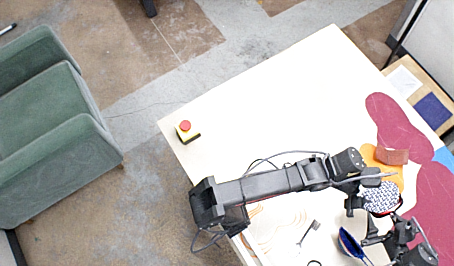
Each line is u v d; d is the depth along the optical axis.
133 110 2.097
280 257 1.064
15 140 1.568
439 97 1.888
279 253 1.069
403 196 1.121
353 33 2.265
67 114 1.613
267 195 0.707
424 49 1.942
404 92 1.908
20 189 1.413
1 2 2.562
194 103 1.290
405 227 0.766
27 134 1.579
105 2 2.473
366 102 1.265
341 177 0.773
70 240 1.799
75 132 1.392
